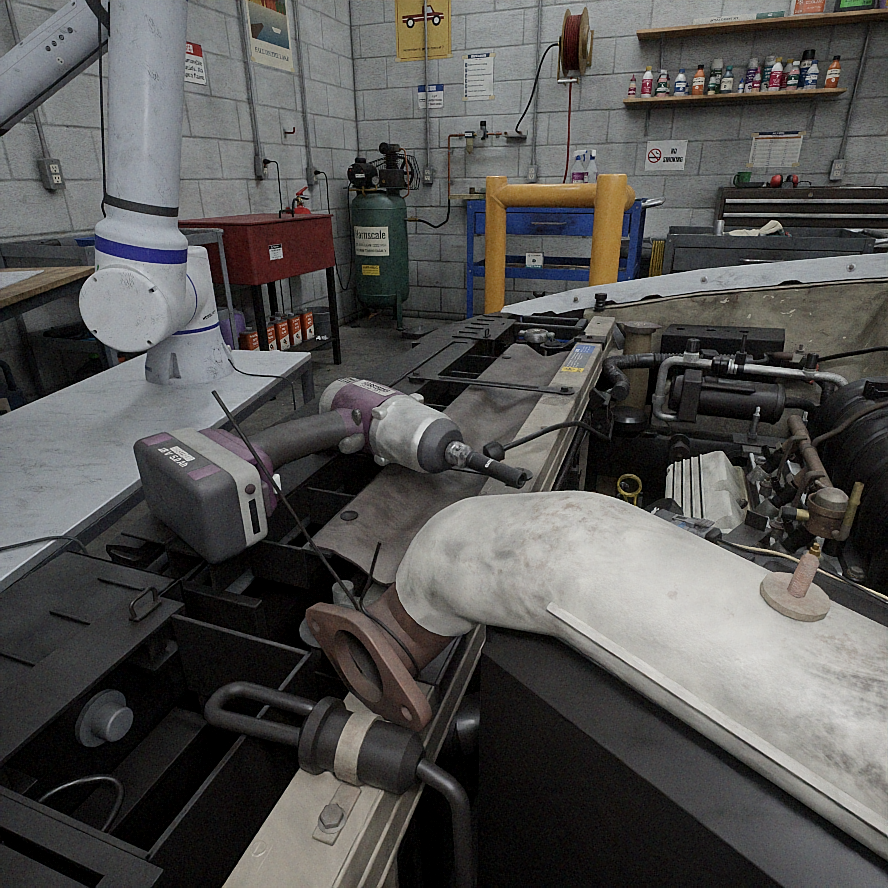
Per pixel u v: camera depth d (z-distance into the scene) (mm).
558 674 307
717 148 3836
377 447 631
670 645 217
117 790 402
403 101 4390
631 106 3910
